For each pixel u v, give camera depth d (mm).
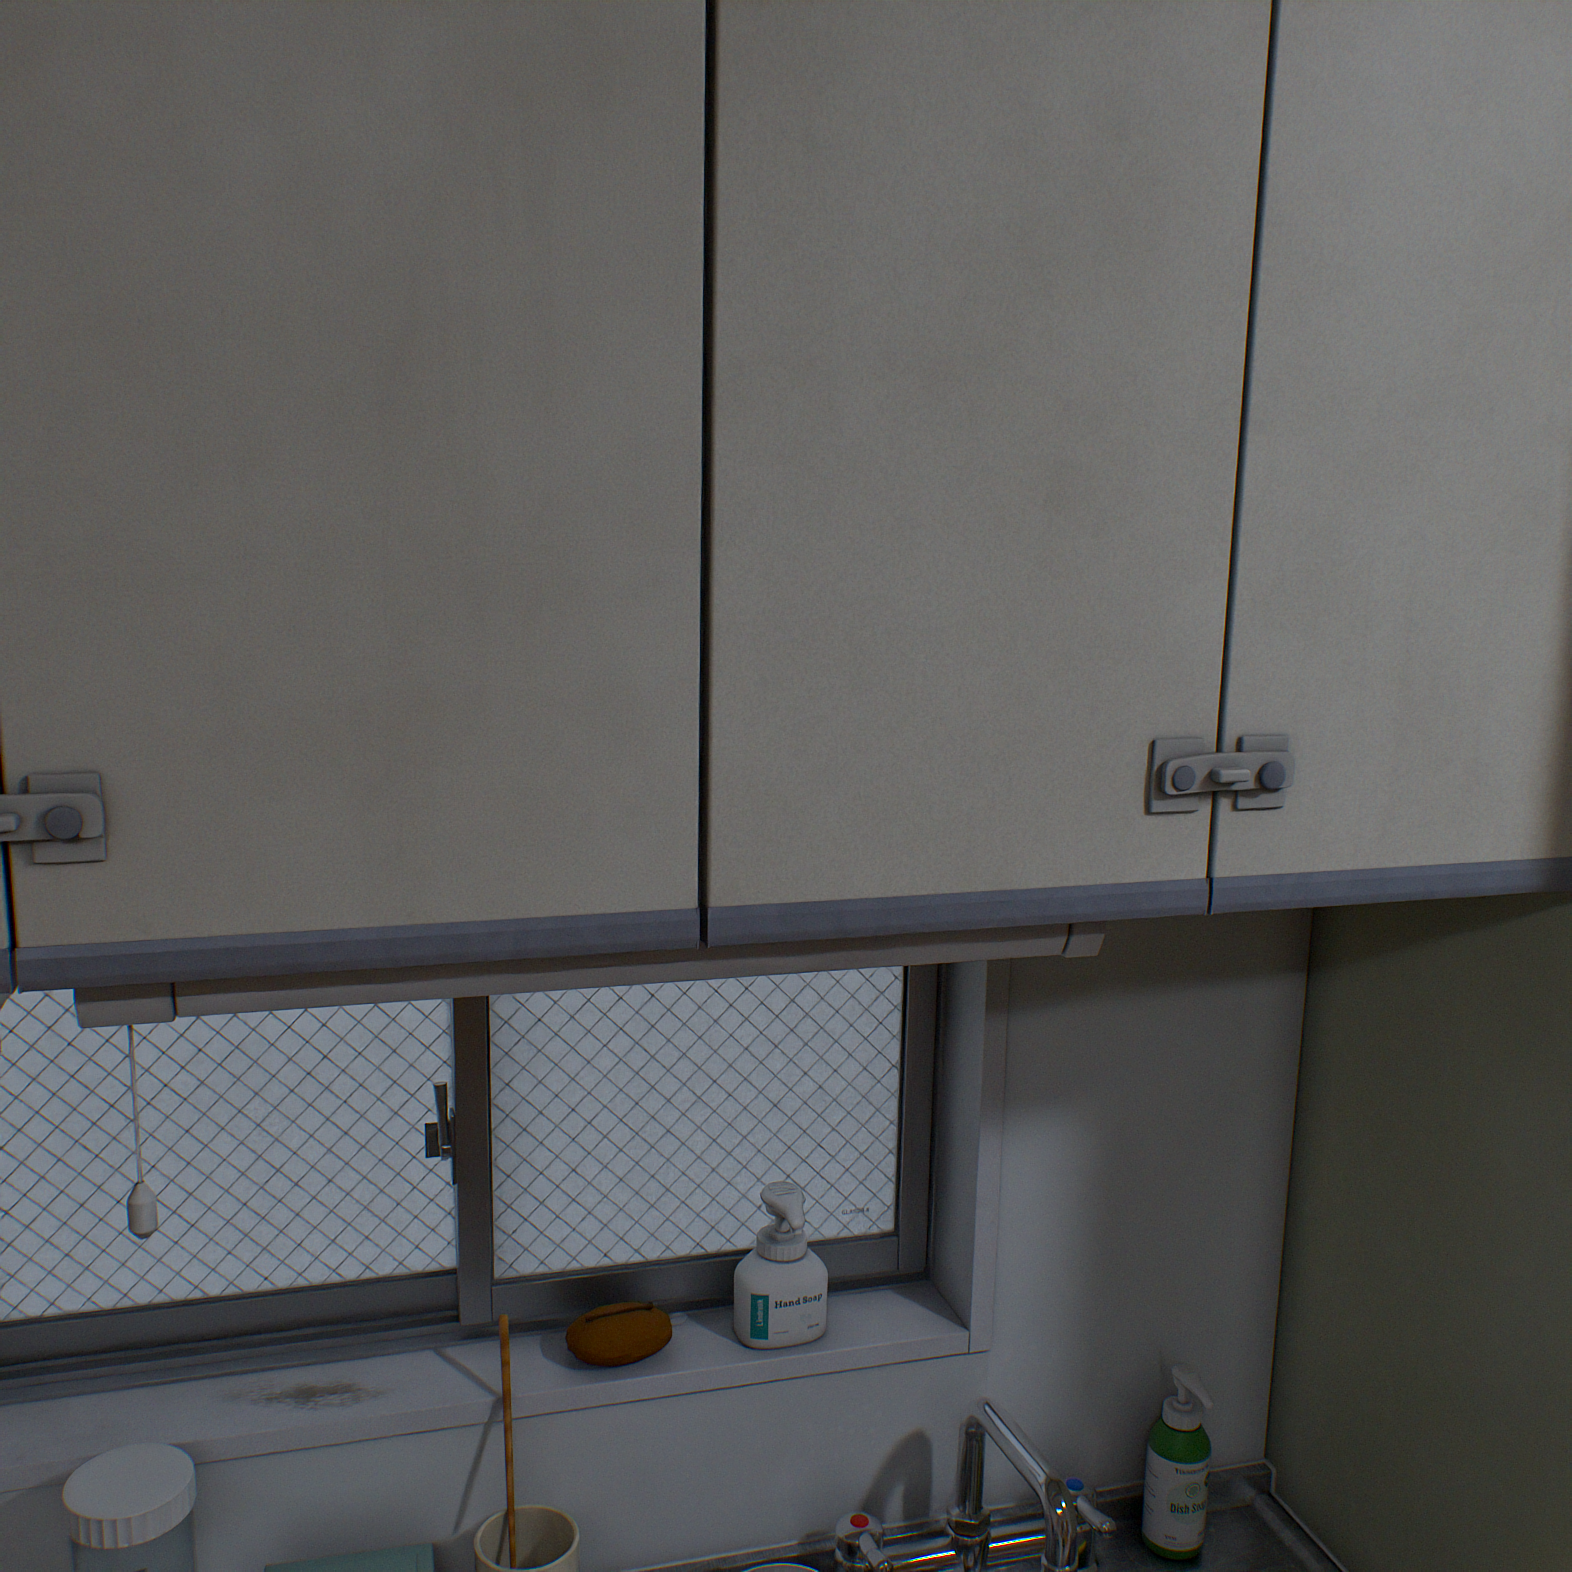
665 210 819
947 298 870
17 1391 1289
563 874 874
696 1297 1450
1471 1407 1256
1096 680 941
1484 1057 1227
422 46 772
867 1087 1455
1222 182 901
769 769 895
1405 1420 1335
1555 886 1064
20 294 746
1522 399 984
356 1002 909
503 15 780
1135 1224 1447
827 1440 1401
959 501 895
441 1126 1344
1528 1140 1184
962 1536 1381
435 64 776
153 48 741
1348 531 968
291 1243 1362
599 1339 1331
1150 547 934
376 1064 1352
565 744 860
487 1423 1307
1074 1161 1415
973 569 906
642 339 829
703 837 904
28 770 788
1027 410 896
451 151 785
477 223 795
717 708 880
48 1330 1313
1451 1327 1275
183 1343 1346
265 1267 1360
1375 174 926
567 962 932
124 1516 1109
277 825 827
